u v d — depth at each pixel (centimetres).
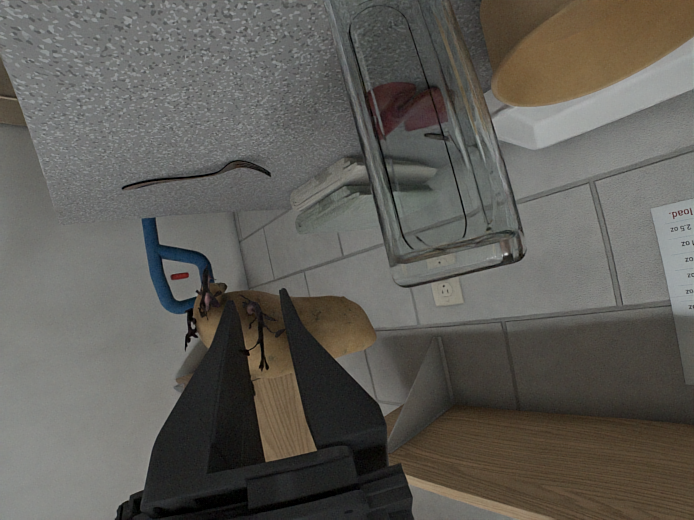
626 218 43.4
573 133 43.6
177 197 45.2
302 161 44.7
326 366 11.0
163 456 8.5
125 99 22.0
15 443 80.6
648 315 42.9
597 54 24.1
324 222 52.2
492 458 47.5
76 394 92.3
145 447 102.5
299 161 44.4
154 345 111.4
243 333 16.4
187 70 21.2
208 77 22.7
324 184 50.7
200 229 129.8
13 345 83.9
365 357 91.2
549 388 55.5
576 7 21.4
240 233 137.7
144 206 44.7
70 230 98.5
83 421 92.1
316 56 23.6
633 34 21.9
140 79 20.5
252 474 8.1
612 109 39.0
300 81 26.4
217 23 17.9
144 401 105.5
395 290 79.5
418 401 65.0
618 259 45.0
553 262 52.5
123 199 39.9
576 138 46.5
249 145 35.9
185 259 68.1
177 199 46.0
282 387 99.5
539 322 55.6
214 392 10.4
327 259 96.7
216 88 24.3
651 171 40.1
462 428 59.6
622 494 32.7
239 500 8.7
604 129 43.4
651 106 38.7
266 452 92.0
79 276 98.6
